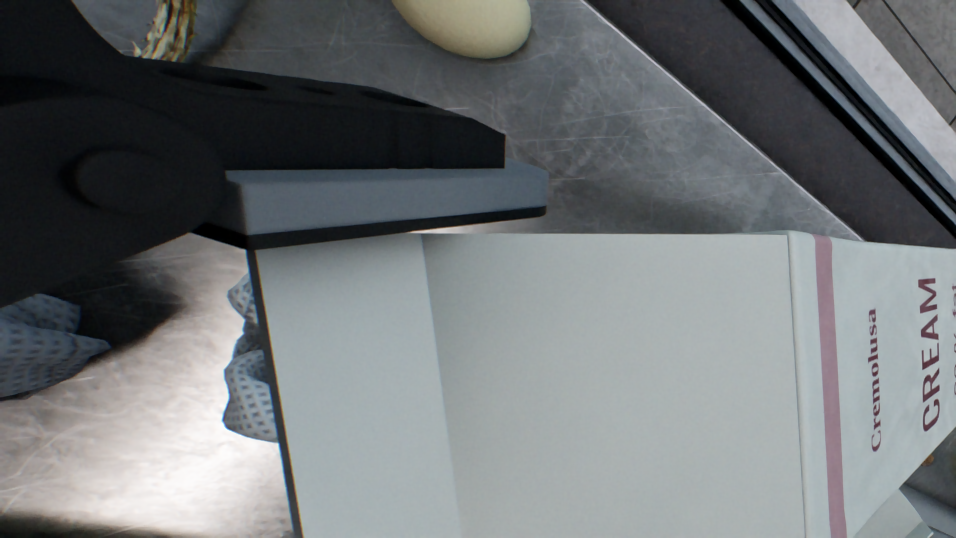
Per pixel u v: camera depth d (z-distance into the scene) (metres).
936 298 0.166
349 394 0.061
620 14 0.763
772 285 0.089
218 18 0.279
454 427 0.070
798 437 0.094
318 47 0.299
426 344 0.068
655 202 0.410
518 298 0.073
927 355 0.157
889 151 1.005
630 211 0.403
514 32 0.324
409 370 0.066
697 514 0.086
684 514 0.085
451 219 0.066
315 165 0.054
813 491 0.097
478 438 0.072
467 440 0.071
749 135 0.901
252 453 0.330
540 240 0.073
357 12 0.303
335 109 0.055
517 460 0.074
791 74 0.910
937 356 0.166
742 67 0.866
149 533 0.317
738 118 0.884
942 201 1.100
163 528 0.319
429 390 0.068
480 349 0.071
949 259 0.179
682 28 0.808
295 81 0.059
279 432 0.057
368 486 0.063
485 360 0.071
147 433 0.305
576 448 0.077
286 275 0.056
